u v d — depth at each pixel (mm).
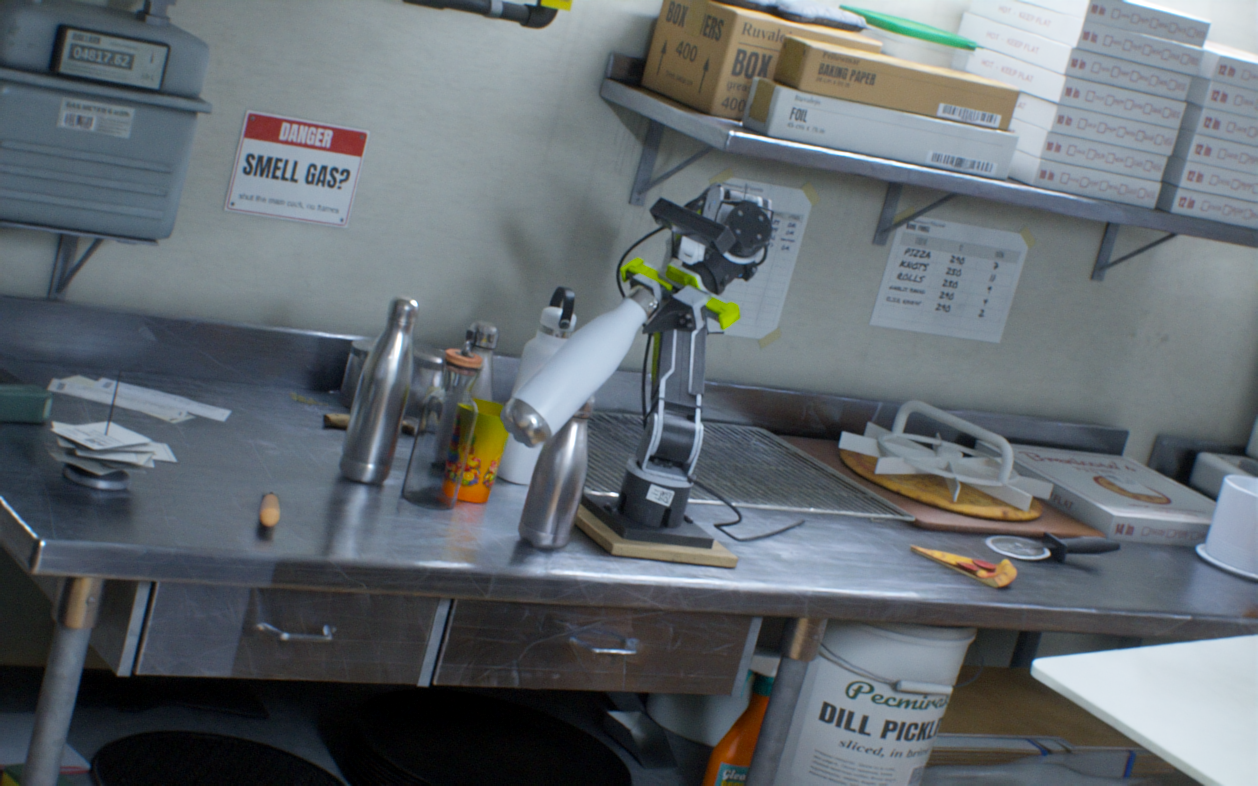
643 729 4145
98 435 3192
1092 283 4728
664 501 3552
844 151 3908
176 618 3125
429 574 3239
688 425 3543
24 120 3353
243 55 3721
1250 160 4340
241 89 3736
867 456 4375
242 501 3285
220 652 3172
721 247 3341
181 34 3459
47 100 3360
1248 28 4720
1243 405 5043
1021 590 3868
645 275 3441
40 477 3164
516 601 3325
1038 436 4726
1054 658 2813
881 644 3889
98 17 3407
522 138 4006
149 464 3197
